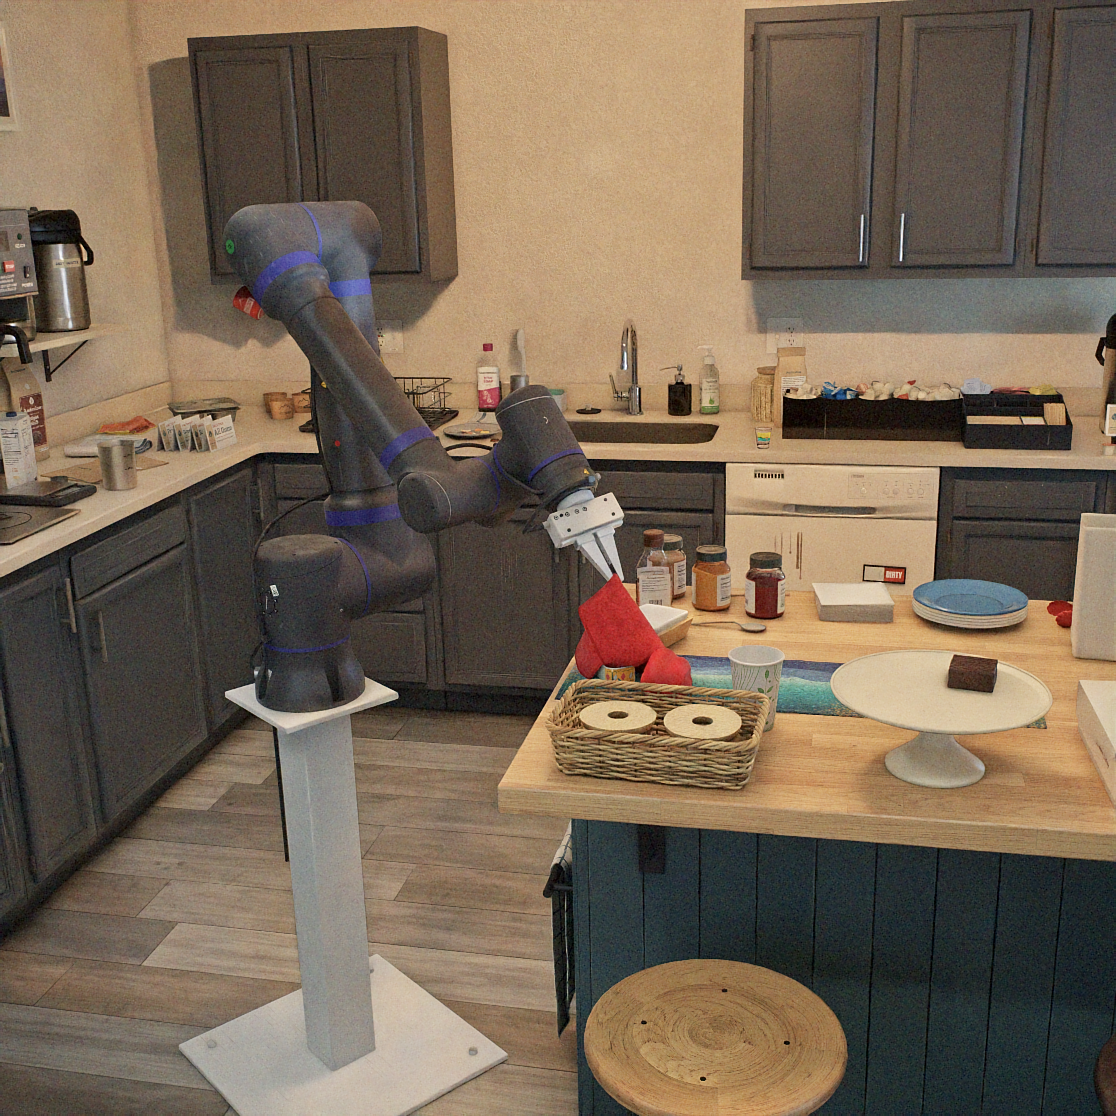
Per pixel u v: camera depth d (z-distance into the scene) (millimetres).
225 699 3972
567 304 4407
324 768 2416
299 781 2423
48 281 3798
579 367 4459
